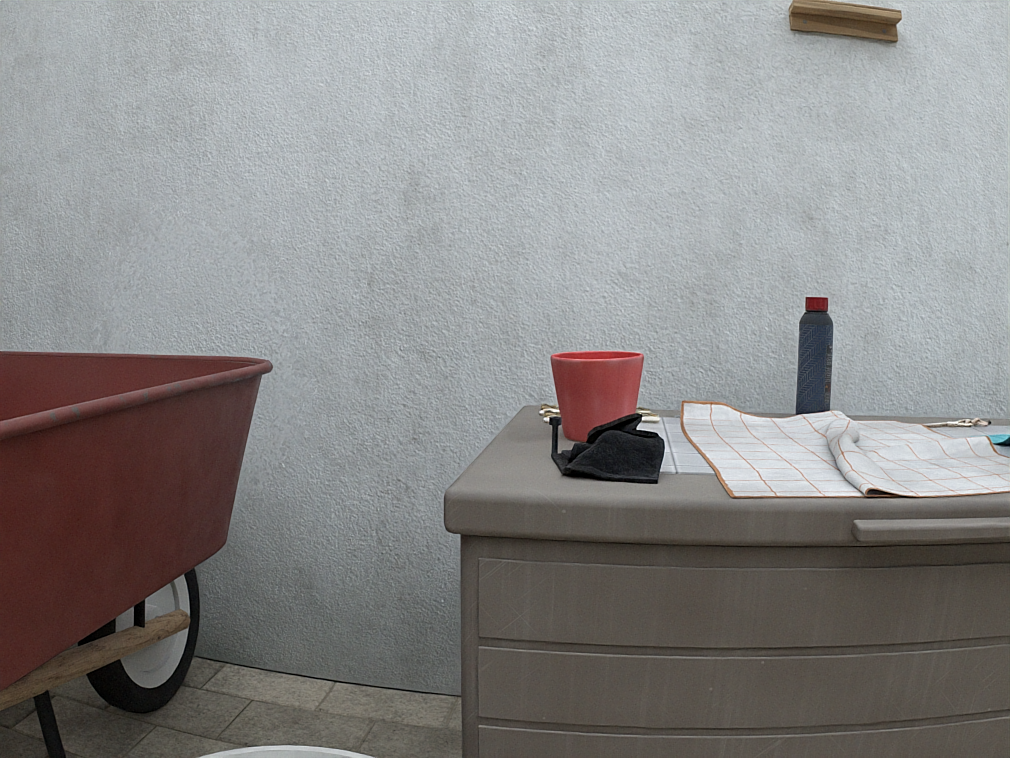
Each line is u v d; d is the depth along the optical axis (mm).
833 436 835
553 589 691
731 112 1193
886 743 665
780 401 1231
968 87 1128
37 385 1105
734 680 679
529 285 1265
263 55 1282
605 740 701
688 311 1236
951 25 1118
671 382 1251
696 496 665
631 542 670
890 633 655
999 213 1145
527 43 1223
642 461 737
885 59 1145
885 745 666
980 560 640
